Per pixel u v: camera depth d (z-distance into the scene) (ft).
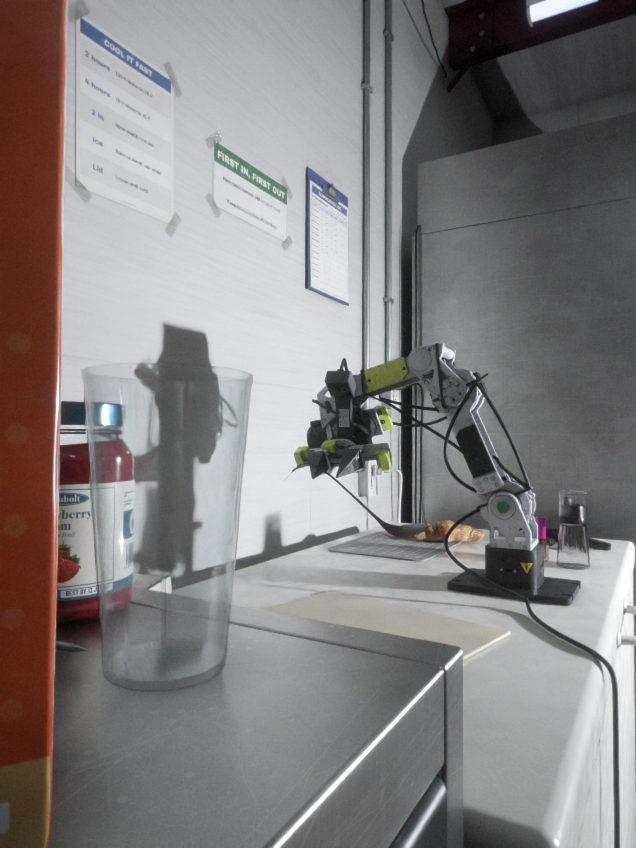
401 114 6.941
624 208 5.653
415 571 3.439
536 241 6.048
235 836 0.563
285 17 4.777
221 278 4.034
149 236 3.465
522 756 1.440
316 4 5.220
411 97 7.234
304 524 4.935
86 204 3.085
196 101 3.836
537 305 6.023
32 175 0.522
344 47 5.682
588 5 7.659
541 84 9.771
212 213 3.960
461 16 8.484
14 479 0.508
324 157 5.311
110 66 3.230
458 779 1.044
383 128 6.475
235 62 4.198
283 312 4.697
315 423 3.599
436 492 6.491
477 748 1.476
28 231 0.519
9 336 0.509
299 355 4.899
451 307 6.473
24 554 0.510
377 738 0.756
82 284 3.057
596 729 1.742
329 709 0.828
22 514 0.510
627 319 5.610
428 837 0.870
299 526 4.866
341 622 2.438
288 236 4.775
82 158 3.062
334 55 5.502
